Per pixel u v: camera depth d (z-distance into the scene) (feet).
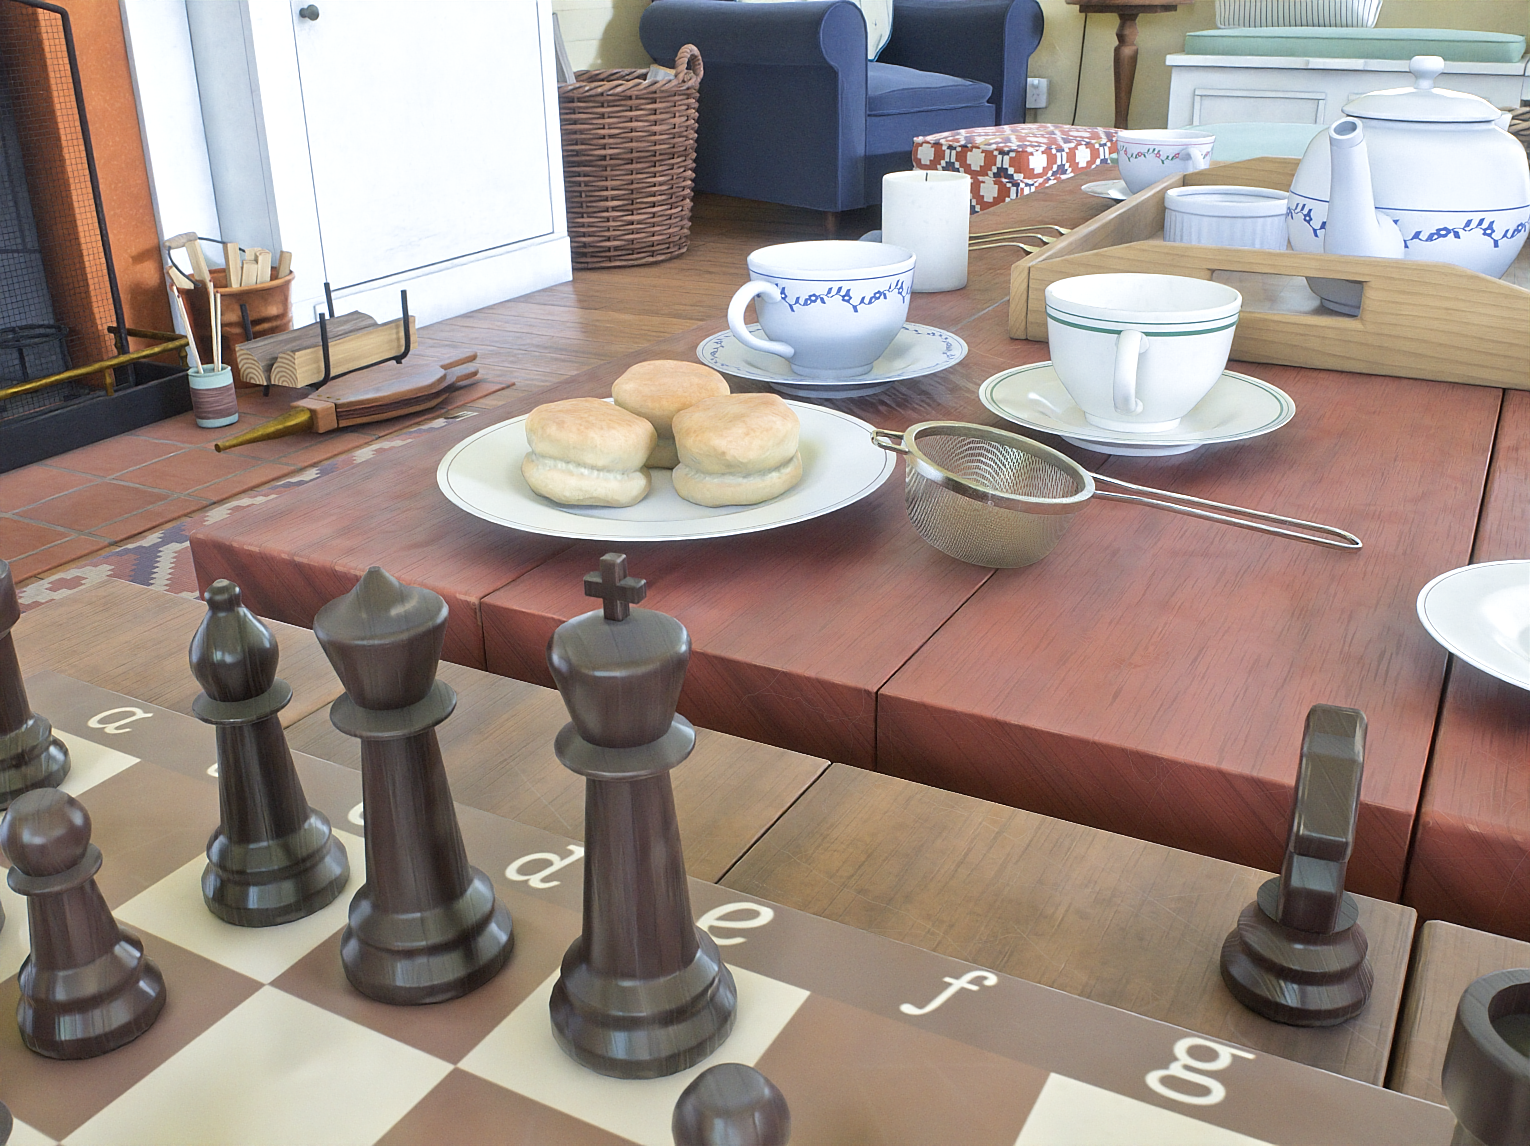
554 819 1.102
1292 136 5.675
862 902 0.996
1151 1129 0.723
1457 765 1.257
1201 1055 0.772
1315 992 0.858
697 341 2.784
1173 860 1.034
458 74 8.754
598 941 0.761
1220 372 2.063
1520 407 2.282
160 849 0.978
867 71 10.623
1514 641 1.428
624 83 9.904
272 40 7.443
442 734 1.230
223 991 0.837
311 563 1.770
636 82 9.919
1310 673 1.429
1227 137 5.801
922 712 1.398
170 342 6.957
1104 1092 0.748
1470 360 2.392
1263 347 2.543
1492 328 2.358
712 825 1.091
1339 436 2.152
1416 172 2.559
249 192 7.741
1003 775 1.378
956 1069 0.768
